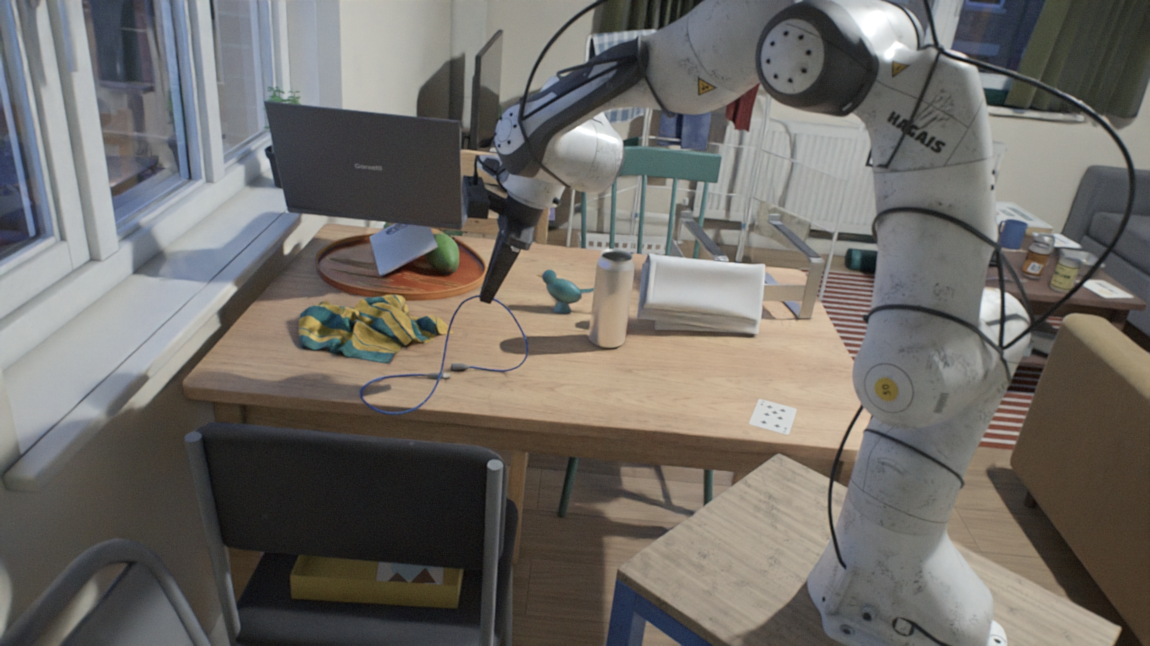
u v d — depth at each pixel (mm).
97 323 1329
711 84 960
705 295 1597
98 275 1393
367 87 2461
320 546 1163
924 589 931
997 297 904
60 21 1239
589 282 1797
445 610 1333
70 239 1334
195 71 1703
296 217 1830
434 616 1320
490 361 1447
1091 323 2269
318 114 1459
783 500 1199
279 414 1359
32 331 1236
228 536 1158
